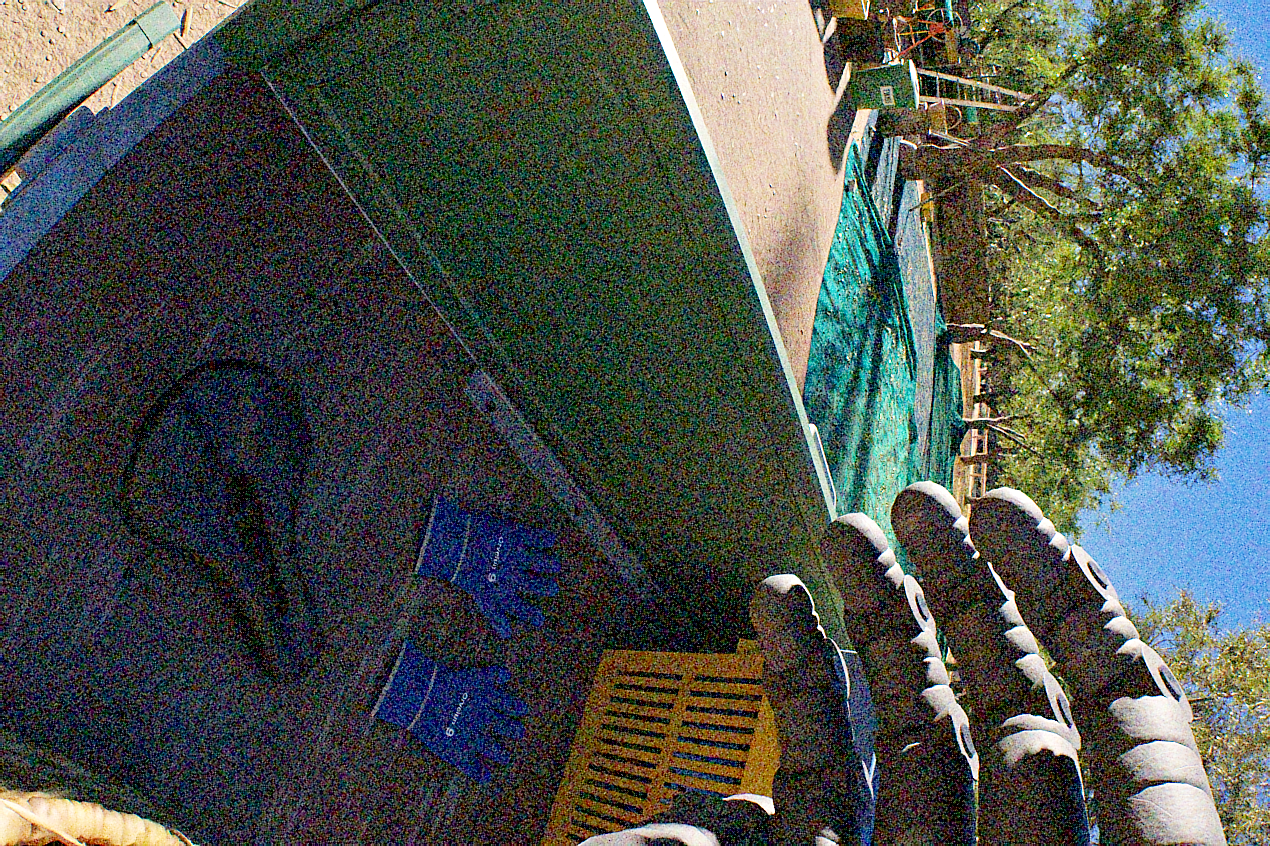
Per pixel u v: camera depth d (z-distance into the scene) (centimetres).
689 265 48.2
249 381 38.8
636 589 95.8
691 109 38.1
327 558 51.0
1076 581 7.5
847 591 11.3
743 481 70.3
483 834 67.0
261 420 39.5
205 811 39.6
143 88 34.5
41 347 30.9
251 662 44.4
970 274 1496.5
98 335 34.2
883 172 681.7
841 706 10.9
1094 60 644.7
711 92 270.4
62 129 30.3
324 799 49.3
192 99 37.8
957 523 9.8
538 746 76.1
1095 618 7.2
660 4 227.7
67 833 21.9
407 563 58.7
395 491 57.4
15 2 60.2
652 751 78.2
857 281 533.5
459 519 63.3
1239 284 496.9
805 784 10.1
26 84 64.7
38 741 29.7
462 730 62.4
